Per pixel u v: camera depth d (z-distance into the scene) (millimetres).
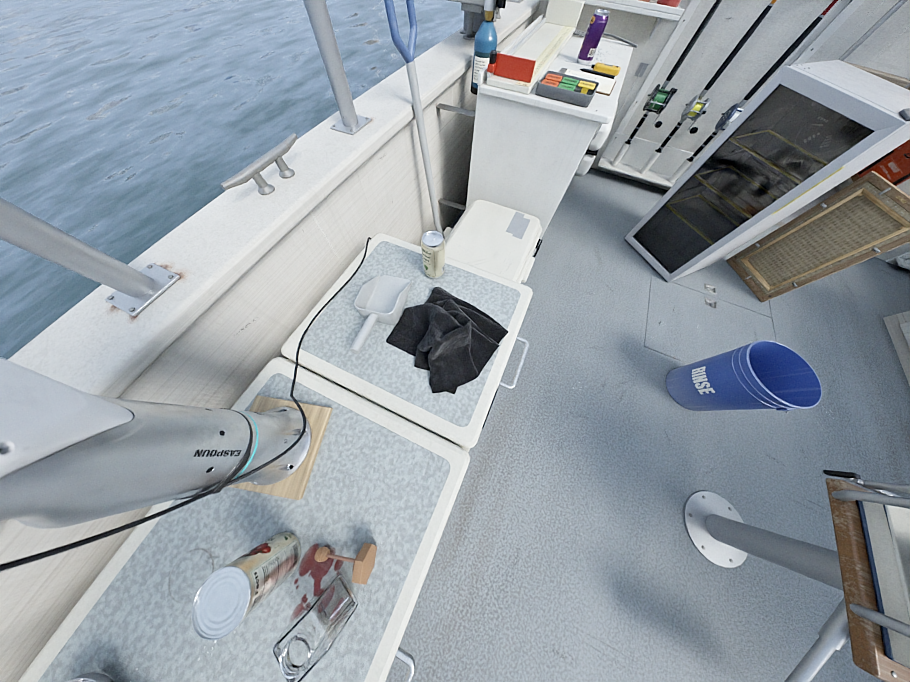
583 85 694
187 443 239
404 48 580
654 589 837
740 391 856
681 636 785
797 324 1337
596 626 793
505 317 581
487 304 595
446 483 431
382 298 593
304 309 686
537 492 958
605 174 1899
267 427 360
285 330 652
